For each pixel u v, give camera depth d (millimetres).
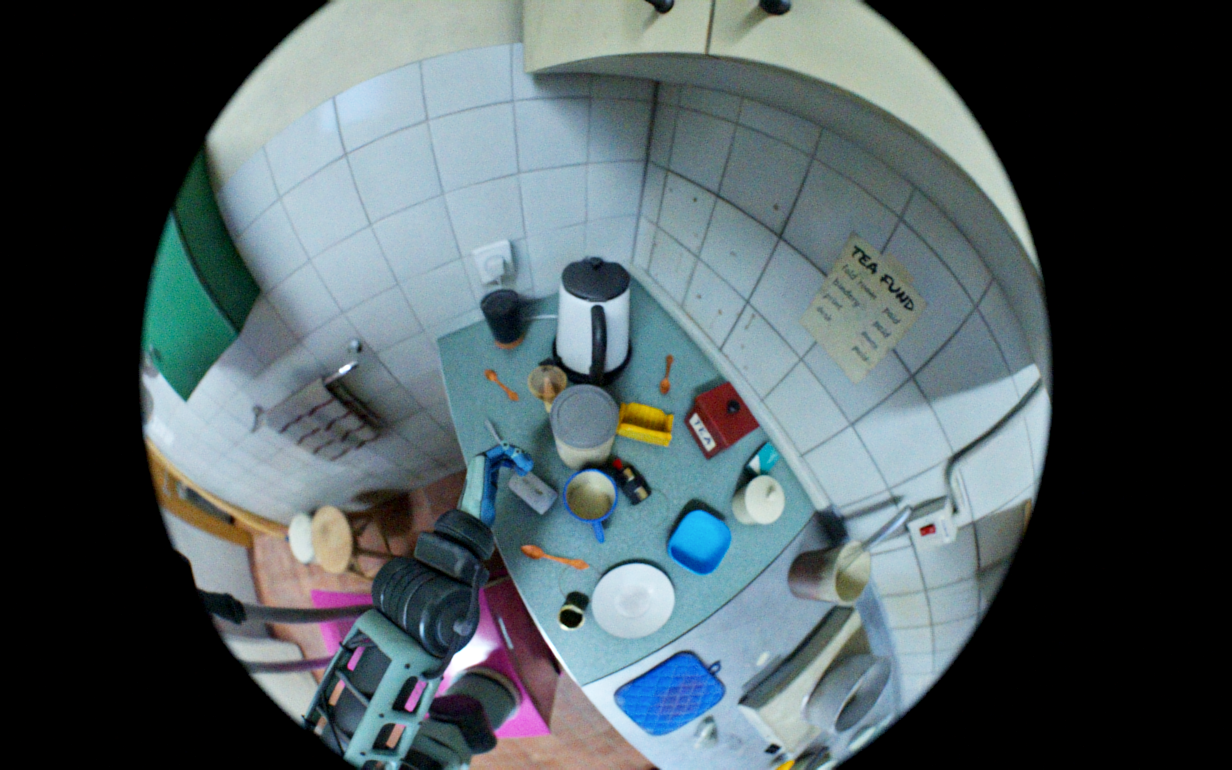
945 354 158
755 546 412
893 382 254
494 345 643
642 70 216
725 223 451
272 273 260
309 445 506
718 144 363
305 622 145
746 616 335
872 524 309
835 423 379
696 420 503
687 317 683
